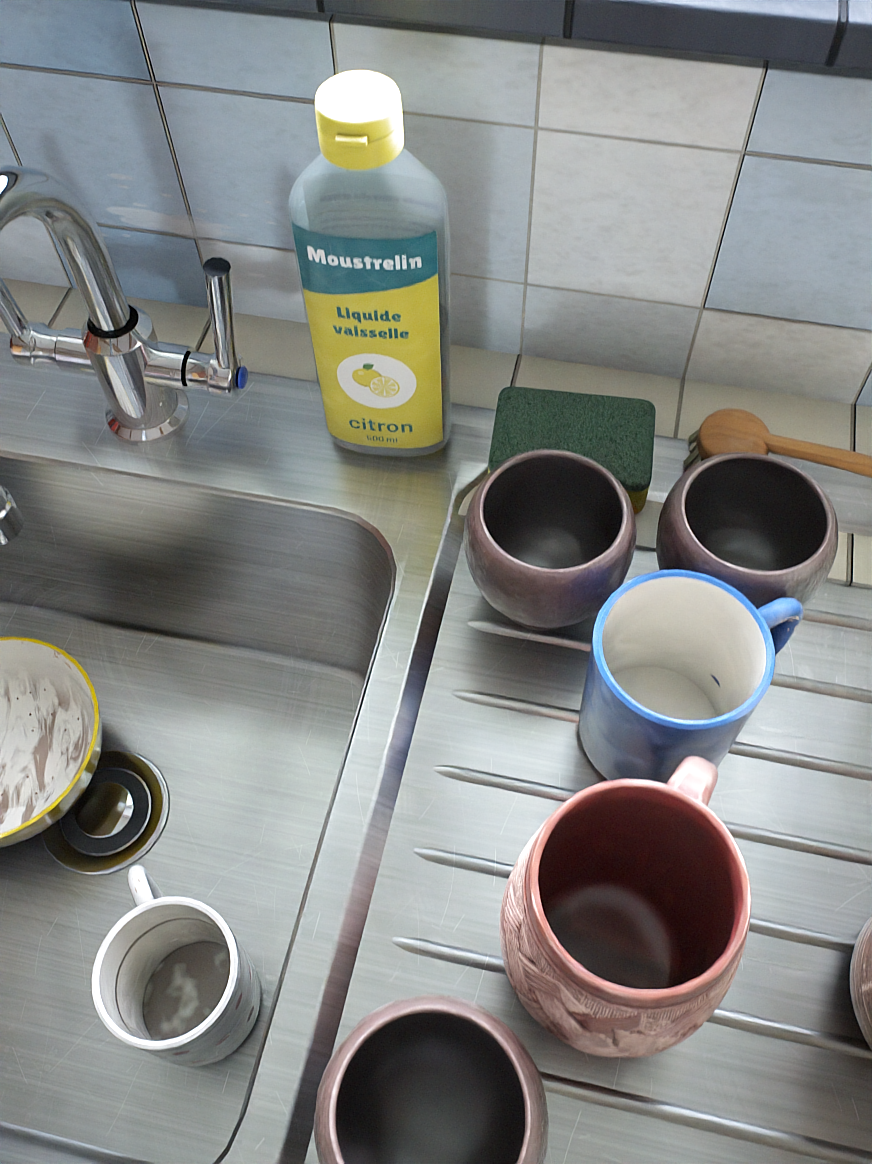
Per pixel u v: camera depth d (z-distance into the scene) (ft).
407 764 1.809
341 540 2.144
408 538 2.032
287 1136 1.495
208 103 1.924
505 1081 1.435
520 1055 1.305
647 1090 1.533
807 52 1.541
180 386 2.041
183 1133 2.061
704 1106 1.520
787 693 1.862
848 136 1.701
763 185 1.810
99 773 2.461
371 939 1.656
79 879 2.331
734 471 1.848
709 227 1.906
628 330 2.160
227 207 2.123
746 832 1.722
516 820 1.752
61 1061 2.135
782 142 1.736
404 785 1.789
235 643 2.613
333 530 2.125
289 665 2.600
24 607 2.700
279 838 2.369
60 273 2.402
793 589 1.678
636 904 1.633
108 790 2.429
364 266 1.690
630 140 1.795
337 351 1.878
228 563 2.317
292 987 1.601
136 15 1.805
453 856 1.713
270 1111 1.512
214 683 2.579
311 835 2.371
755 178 1.802
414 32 1.718
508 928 1.369
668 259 1.987
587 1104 1.525
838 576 1.972
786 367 2.148
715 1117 1.506
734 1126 1.497
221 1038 1.987
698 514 1.917
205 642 2.632
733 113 1.712
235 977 1.915
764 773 1.784
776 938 1.641
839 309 1.996
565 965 1.219
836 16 1.504
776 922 1.649
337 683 2.571
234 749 2.486
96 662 2.618
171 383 2.038
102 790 2.429
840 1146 1.484
